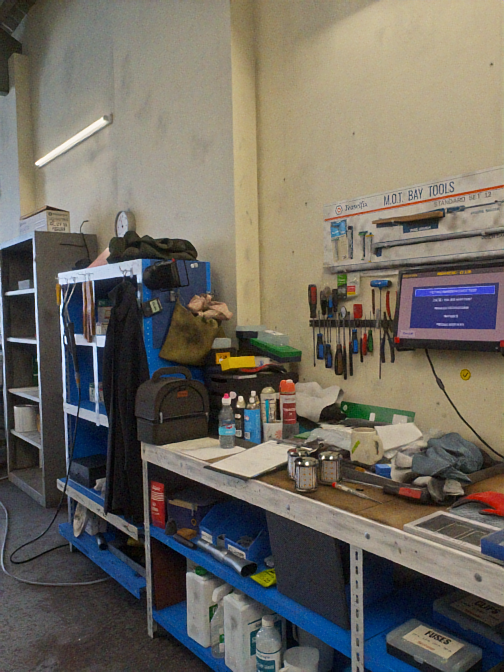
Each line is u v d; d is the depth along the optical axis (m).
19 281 4.503
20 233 4.586
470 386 1.947
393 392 2.203
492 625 1.511
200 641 2.160
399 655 1.462
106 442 3.469
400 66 2.104
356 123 2.281
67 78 4.600
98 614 2.634
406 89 2.089
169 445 2.305
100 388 3.203
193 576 2.182
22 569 3.117
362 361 2.293
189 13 2.932
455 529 1.370
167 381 2.364
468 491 1.666
